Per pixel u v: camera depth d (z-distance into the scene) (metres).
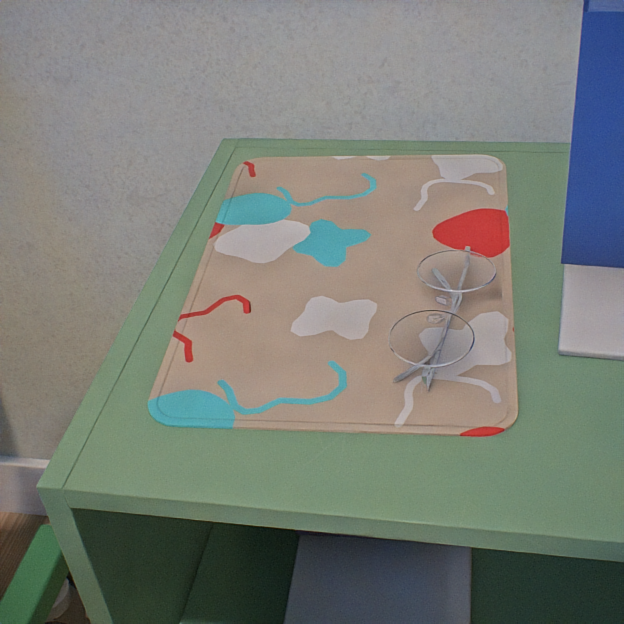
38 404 1.138
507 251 0.664
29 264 0.999
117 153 0.890
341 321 0.620
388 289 0.642
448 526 0.487
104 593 0.594
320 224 0.711
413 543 0.767
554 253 0.660
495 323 0.604
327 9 0.764
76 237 0.964
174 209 0.918
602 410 0.540
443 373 0.572
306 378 0.580
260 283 0.660
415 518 0.492
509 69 0.767
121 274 0.983
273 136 0.847
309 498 0.508
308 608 0.728
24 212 0.956
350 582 0.743
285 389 0.574
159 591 0.690
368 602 0.728
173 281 0.674
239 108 0.836
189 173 0.889
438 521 0.489
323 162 0.783
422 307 0.624
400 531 0.496
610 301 0.605
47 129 0.888
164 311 0.648
